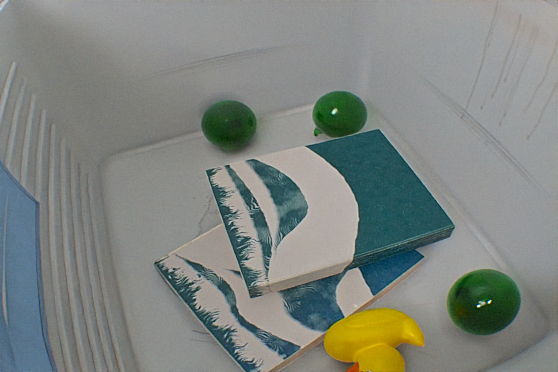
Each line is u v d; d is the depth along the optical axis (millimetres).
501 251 479
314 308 427
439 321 436
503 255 477
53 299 301
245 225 471
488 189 475
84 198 479
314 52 622
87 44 492
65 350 273
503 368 300
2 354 183
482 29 395
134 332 443
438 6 446
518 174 419
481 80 428
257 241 455
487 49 401
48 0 424
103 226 526
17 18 407
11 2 387
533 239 419
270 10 546
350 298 433
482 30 396
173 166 619
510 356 394
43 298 273
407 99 582
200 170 611
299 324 416
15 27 401
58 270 326
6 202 278
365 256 439
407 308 450
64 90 522
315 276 441
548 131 359
